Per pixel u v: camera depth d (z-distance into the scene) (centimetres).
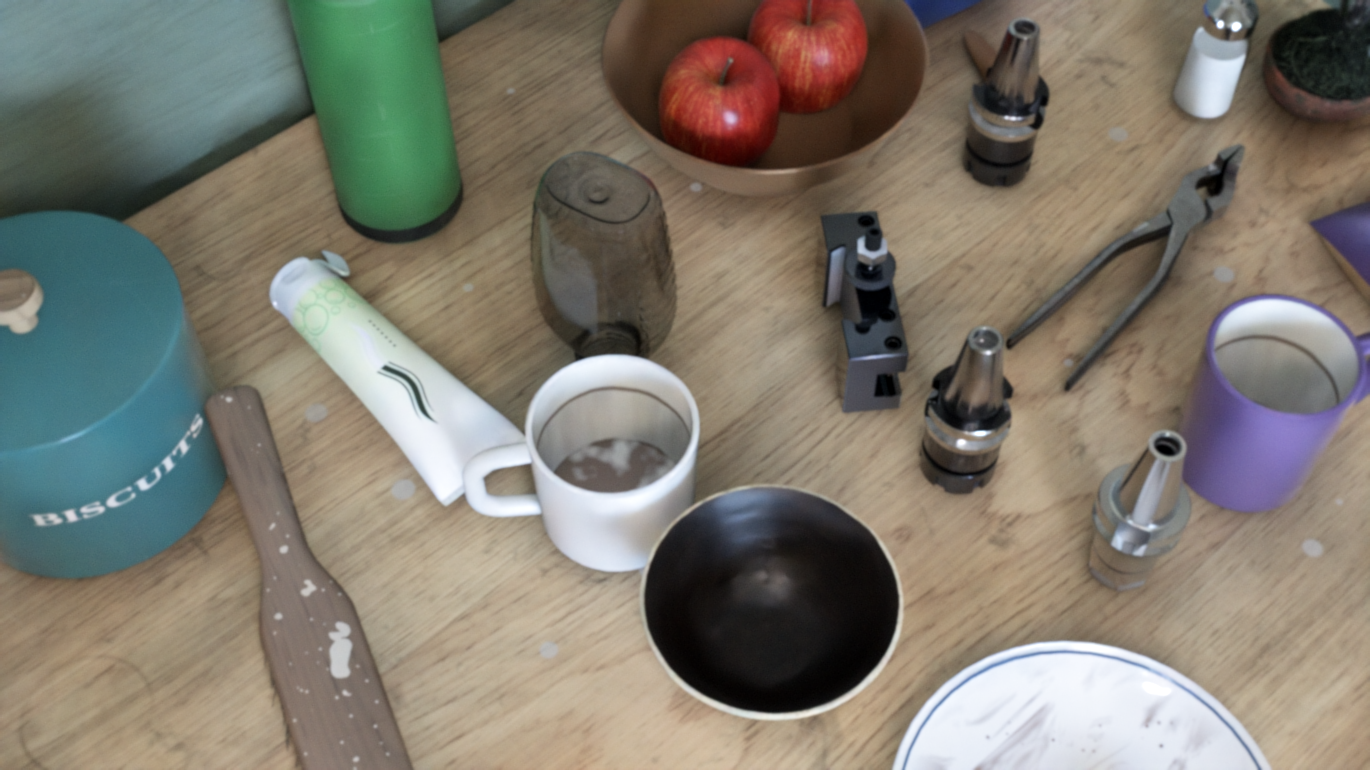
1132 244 101.0
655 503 84.7
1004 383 88.6
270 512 82.9
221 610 88.5
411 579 89.6
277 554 81.7
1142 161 106.7
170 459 86.1
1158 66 111.6
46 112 97.7
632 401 90.8
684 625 83.5
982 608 88.5
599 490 92.0
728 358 97.9
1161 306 100.0
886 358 91.7
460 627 87.9
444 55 112.5
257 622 88.1
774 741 84.2
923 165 106.6
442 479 91.9
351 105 93.2
